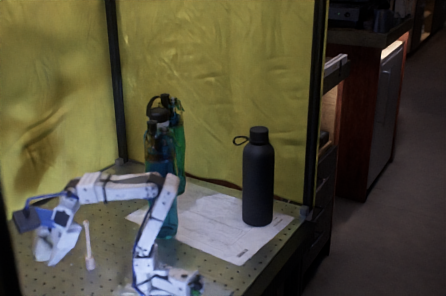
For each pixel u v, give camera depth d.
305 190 1.263
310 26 1.158
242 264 1.089
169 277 0.919
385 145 3.422
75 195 0.870
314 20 1.109
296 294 1.351
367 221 2.962
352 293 2.389
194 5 1.288
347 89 2.972
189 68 1.364
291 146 1.284
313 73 1.152
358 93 2.946
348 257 2.646
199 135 1.415
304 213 1.262
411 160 3.709
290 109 1.252
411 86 5.370
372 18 2.958
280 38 1.205
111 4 1.382
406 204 3.133
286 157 1.304
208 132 1.402
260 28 1.214
